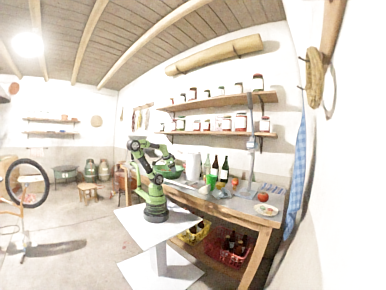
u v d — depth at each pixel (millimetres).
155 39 1404
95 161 3054
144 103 2345
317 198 326
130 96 2769
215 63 1373
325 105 308
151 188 779
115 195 2339
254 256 566
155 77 2133
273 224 499
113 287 624
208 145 1478
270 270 806
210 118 1451
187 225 765
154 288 699
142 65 2080
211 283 791
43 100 1841
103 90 2972
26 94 1468
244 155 1218
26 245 553
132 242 1210
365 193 88
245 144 1209
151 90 2202
